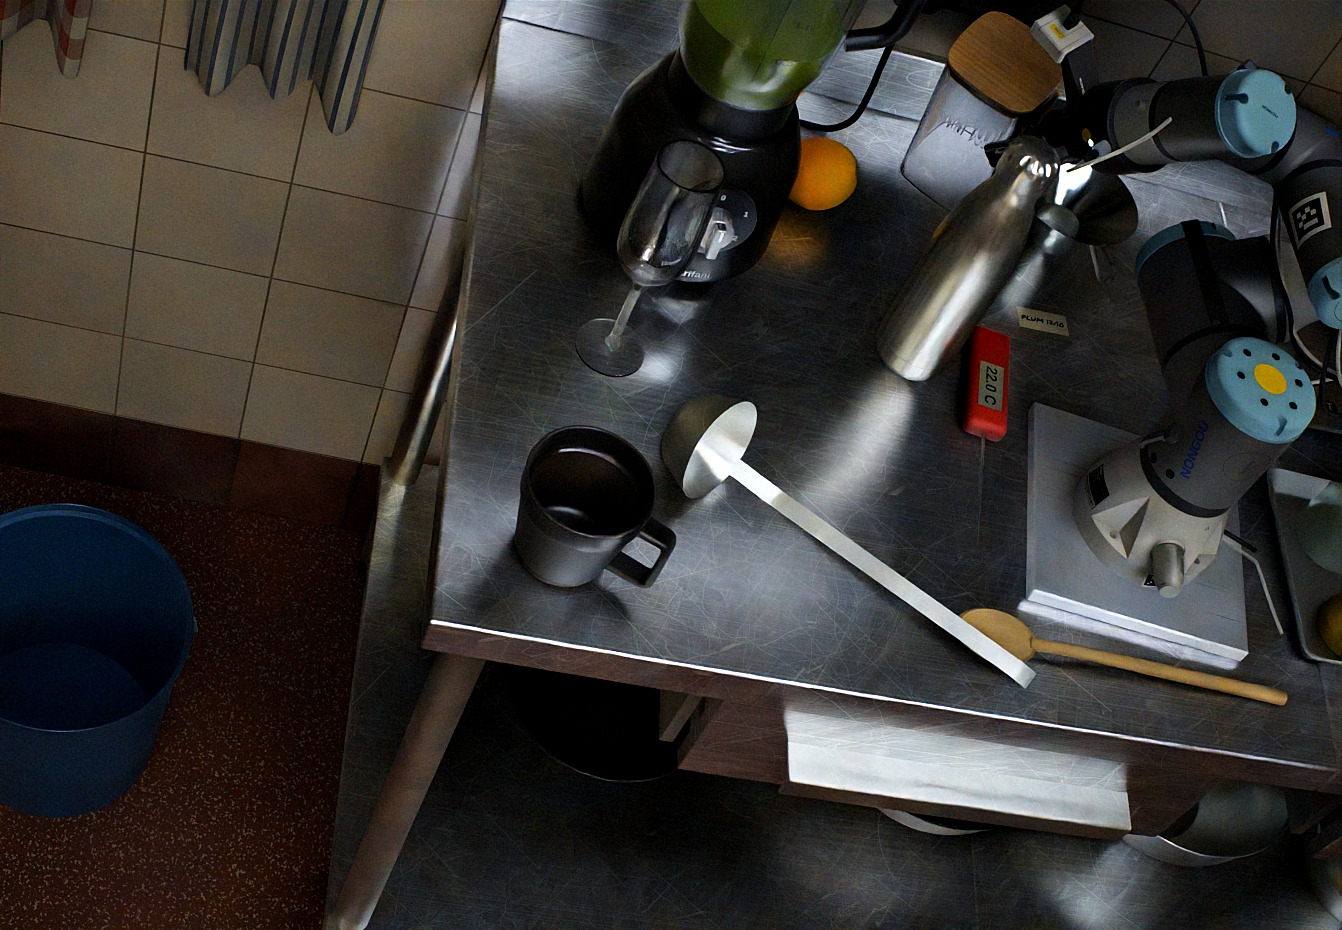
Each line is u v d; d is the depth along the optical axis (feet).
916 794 4.734
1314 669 5.011
